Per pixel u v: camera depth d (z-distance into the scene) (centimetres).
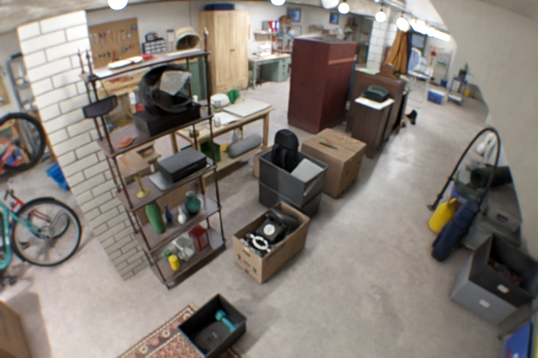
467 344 155.5
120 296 184.4
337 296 200.5
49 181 297.7
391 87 355.1
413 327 174.4
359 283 210.6
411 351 158.2
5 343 100.5
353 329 176.5
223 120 273.0
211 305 172.4
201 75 149.5
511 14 107.4
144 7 388.5
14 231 154.8
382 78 358.6
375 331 174.2
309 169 240.3
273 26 621.7
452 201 243.2
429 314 182.5
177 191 257.3
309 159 261.3
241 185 313.7
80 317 161.7
